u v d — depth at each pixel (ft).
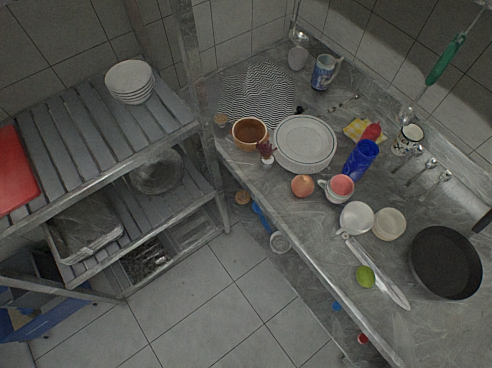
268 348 5.016
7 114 2.761
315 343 5.059
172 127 2.673
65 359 4.846
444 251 2.935
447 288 2.759
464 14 2.444
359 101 3.918
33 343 4.945
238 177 3.363
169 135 2.638
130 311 5.257
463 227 3.080
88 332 5.064
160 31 3.165
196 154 5.292
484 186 3.130
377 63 3.541
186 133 2.693
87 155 2.521
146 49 3.074
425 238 3.001
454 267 2.857
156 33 3.153
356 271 2.772
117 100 2.830
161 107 2.787
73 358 4.858
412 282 2.803
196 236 5.390
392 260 2.906
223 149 3.507
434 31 2.747
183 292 5.442
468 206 3.201
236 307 5.335
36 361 4.813
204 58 3.883
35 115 2.738
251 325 5.192
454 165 3.323
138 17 2.745
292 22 4.260
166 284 5.504
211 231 5.399
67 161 2.490
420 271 2.838
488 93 2.647
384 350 2.506
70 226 3.671
